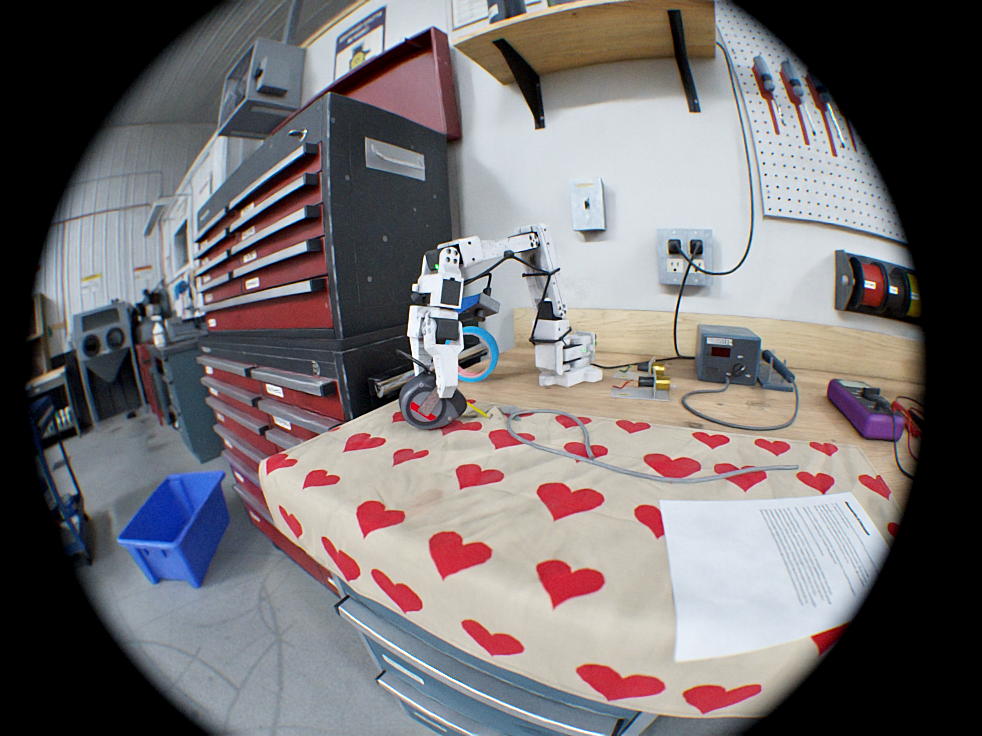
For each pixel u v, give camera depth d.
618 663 0.148
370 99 0.900
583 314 0.789
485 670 0.299
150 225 2.384
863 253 0.395
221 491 1.429
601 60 0.574
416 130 0.680
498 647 0.199
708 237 0.573
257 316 0.772
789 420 0.332
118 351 2.806
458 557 0.214
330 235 0.548
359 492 0.293
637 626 0.145
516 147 0.772
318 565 0.932
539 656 0.181
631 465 0.308
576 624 0.161
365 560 0.257
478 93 0.772
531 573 0.195
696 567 0.175
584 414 0.443
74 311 2.421
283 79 0.985
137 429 2.685
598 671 0.157
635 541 0.212
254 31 1.978
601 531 0.228
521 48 0.554
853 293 0.399
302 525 0.312
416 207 0.717
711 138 0.532
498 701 0.265
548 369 0.544
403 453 0.369
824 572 0.124
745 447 0.304
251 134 1.236
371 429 0.436
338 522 0.267
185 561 0.952
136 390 3.422
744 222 0.554
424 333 0.391
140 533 0.996
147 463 1.996
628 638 0.145
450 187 0.901
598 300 0.780
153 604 0.812
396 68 0.812
